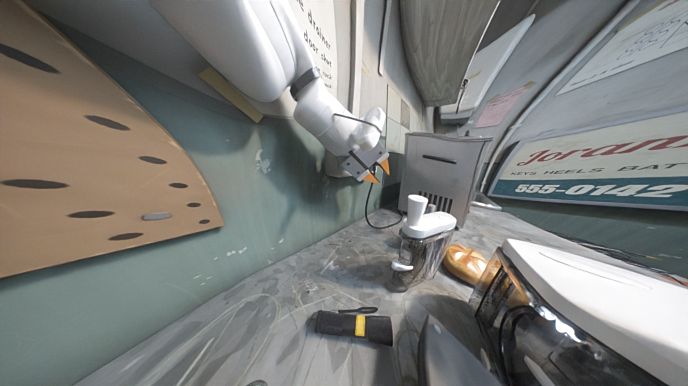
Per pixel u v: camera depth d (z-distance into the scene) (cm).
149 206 13.7
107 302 15.7
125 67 13.5
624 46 95.7
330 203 37.9
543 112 103.4
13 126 11.8
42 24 11.9
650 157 92.8
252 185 20.5
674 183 93.0
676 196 93.7
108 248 13.7
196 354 15.7
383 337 14.0
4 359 14.9
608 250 95.9
